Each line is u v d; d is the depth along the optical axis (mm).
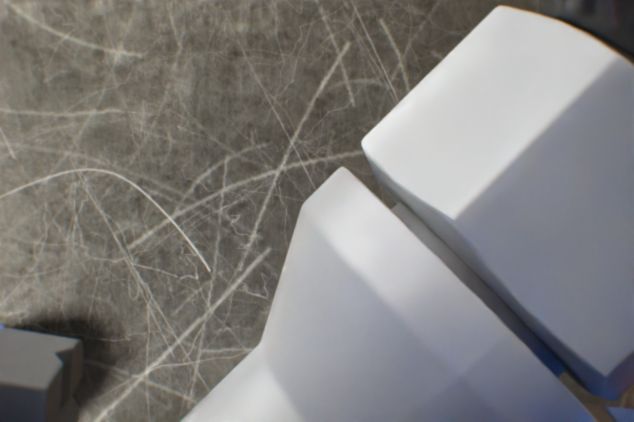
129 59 307
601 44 79
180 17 305
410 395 79
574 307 78
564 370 90
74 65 308
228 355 314
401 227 79
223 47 305
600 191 77
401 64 303
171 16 305
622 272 78
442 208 79
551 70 81
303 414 85
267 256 311
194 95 307
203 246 311
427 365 77
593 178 77
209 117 307
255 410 87
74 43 307
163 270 313
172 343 315
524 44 86
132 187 311
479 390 76
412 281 78
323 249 84
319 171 307
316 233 85
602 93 77
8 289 316
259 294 312
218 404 91
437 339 76
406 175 86
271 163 308
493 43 90
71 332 316
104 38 307
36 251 314
